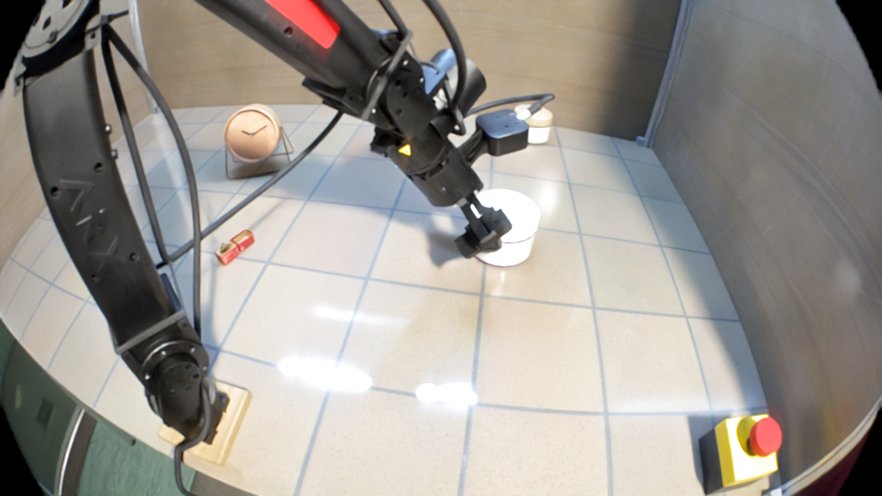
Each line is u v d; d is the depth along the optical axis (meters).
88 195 0.136
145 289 0.188
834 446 0.176
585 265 0.500
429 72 0.314
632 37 0.653
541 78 0.758
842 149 0.232
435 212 0.568
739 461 0.239
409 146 0.324
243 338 0.388
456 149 0.374
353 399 0.349
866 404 0.142
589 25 0.657
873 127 0.160
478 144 0.380
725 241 0.492
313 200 0.579
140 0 0.657
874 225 0.181
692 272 0.499
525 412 0.346
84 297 0.397
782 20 0.296
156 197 0.579
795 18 0.264
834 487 0.191
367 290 0.453
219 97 0.874
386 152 0.324
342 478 0.290
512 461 0.309
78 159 0.123
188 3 0.683
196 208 0.266
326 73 0.222
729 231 0.483
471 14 0.685
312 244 0.506
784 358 0.318
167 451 0.277
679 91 0.654
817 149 0.280
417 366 0.381
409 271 0.479
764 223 0.396
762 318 0.379
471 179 0.395
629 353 0.397
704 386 0.359
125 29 0.676
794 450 0.247
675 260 0.517
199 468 0.273
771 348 0.348
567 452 0.314
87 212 0.139
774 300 0.359
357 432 0.324
